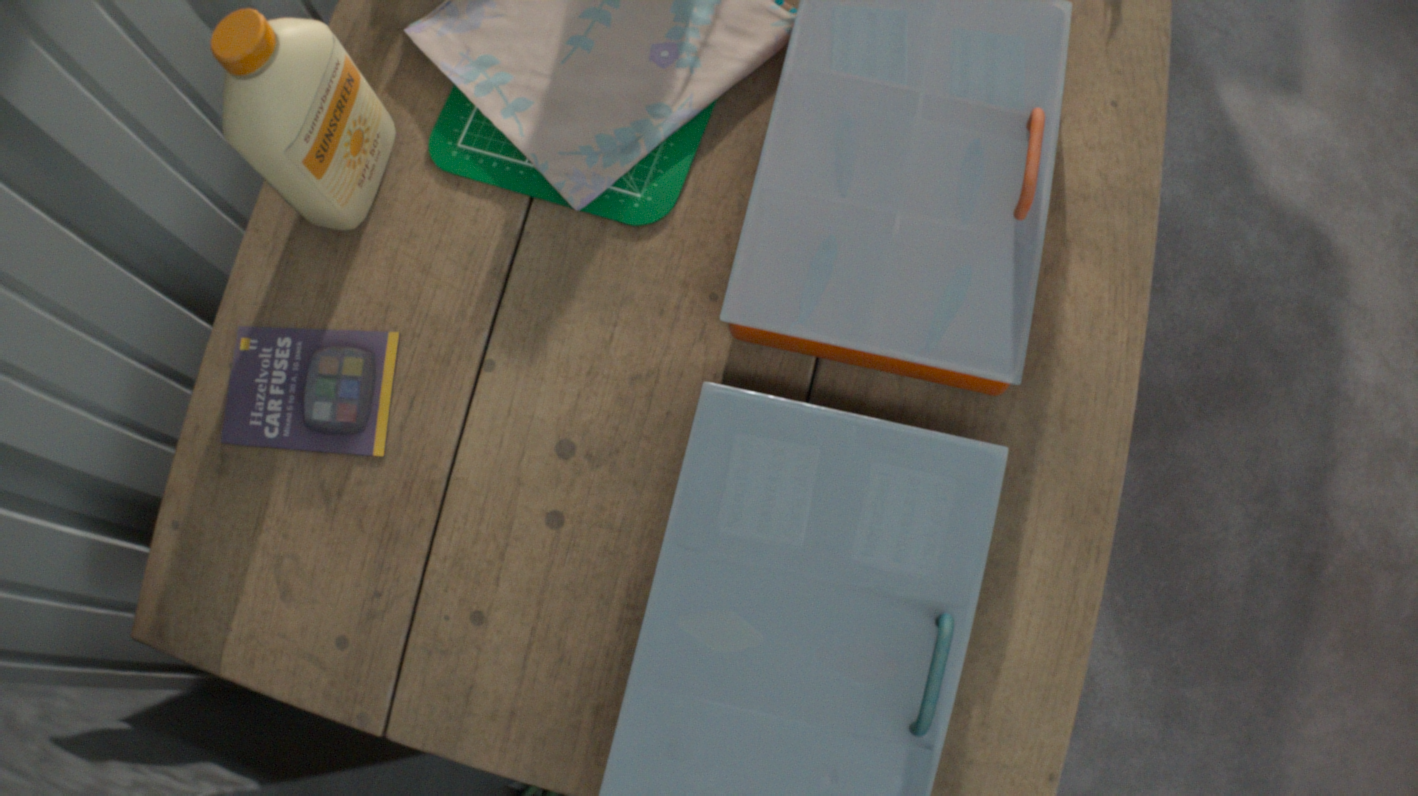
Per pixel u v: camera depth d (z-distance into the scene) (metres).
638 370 0.693
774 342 0.674
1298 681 1.438
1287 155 1.646
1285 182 1.635
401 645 0.660
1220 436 1.542
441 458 0.687
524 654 0.653
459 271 0.718
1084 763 1.440
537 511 0.675
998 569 0.647
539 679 0.649
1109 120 0.714
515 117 0.734
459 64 0.747
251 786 0.644
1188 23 1.718
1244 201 1.631
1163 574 1.499
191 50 0.735
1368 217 1.610
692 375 0.690
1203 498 1.521
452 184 0.734
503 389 0.696
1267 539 1.497
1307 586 1.473
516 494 0.678
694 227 0.714
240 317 0.722
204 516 0.688
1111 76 0.723
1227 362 1.569
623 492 0.674
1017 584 0.644
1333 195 1.624
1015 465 0.662
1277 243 1.610
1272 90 1.677
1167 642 1.474
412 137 0.746
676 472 0.675
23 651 0.653
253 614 0.669
